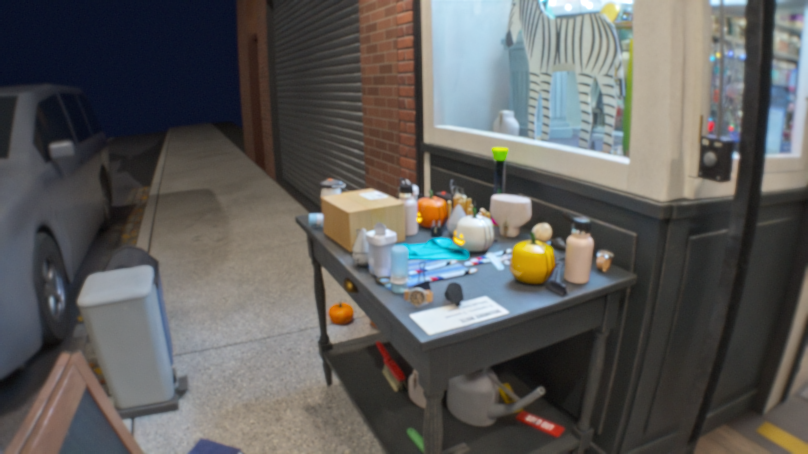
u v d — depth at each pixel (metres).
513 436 1.513
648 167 1.227
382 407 1.695
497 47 2.374
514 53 2.248
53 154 2.802
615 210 1.365
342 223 1.555
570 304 1.177
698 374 1.216
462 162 2.105
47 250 2.538
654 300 1.307
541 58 1.907
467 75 2.343
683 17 1.076
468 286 1.258
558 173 1.570
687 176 1.233
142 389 1.837
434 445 1.152
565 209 1.555
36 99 2.967
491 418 1.555
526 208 1.575
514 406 1.444
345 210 1.514
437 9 2.127
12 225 1.991
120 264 2.008
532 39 1.935
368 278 1.325
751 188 1.086
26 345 2.005
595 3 2.171
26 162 2.518
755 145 1.053
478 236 1.452
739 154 1.027
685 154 1.204
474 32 2.295
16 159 2.495
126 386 1.800
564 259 1.399
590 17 1.605
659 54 1.116
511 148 1.778
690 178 1.227
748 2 0.906
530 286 1.244
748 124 0.986
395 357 2.020
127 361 1.776
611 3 1.878
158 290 2.139
